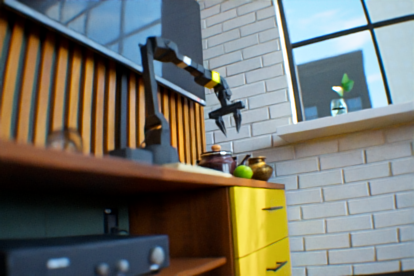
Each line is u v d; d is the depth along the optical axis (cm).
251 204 105.9
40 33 89.2
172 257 96.5
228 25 185.1
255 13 178.4
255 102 167.5
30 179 55.4
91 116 104.8
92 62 105.4
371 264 124.9
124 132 112.9
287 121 157.2
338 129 132.4
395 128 130.6
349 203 135.3
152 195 108.6
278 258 123.6
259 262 104.0
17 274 39.8
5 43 77.4
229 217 93.7
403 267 117.6
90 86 103.0
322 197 142.6
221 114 121.0
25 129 78.0
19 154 36.2
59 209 86.5
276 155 156.6
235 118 117.6
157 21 134.0
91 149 101.8
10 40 77.8
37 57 87.4
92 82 107.8
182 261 87.4
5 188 72.0
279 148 156.7
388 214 125.7
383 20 148.7
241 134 168.1
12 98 75.4
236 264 90.6
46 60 87.4
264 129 162.4
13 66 76.6
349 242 132.4
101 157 49.5
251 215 104.3
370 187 131.8
